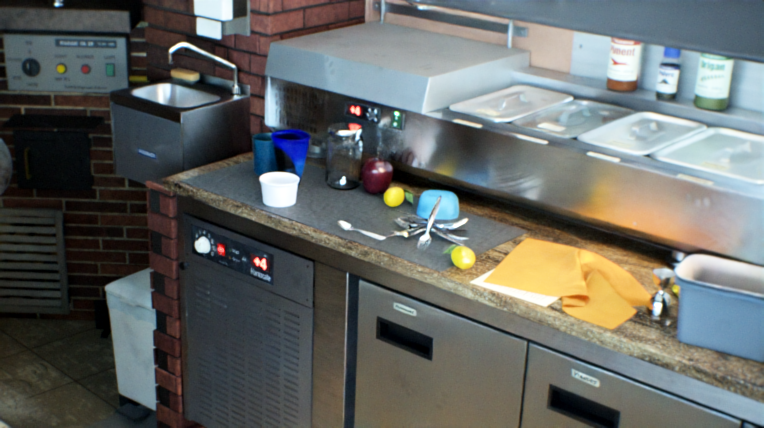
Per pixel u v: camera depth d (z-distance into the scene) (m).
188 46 3.235
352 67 2.956
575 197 2.599
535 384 2.406
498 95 2.944
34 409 3.650
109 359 3.968
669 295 2.392
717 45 0.085
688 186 2.406
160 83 3.426
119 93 3.312
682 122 2.740
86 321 4.236
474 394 2.528
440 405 2.607
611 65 2.868
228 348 3.069
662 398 2.208
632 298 2.371
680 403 2.184
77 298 4.218
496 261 2.540
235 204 2.845
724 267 2.196
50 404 3.681
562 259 2.549
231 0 3.148
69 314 4.239
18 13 3.618
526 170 2.667
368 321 2.685
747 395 2.057
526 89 3.003
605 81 2.974
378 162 2.874
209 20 3.179
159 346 3.264
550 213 2.703
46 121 3.859
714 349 2.158
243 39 3.273
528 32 3.103
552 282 2.434
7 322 4.215
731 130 2.671
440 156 2.824
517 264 2.524
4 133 3.976
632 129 2.620
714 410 2.145
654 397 2.219
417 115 2.836
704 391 2.147
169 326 3.208
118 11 3.604
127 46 3.781
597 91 2.907
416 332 2.589
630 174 2.489
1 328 4.169
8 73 3.811
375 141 2.952
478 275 2.467
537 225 2.749
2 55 3.861
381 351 2.684
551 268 2.505
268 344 2.951
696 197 2.401
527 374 2.412
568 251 2.599
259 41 3.242
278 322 2.898
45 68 3.799
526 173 2.669
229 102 3.264
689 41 0.086
